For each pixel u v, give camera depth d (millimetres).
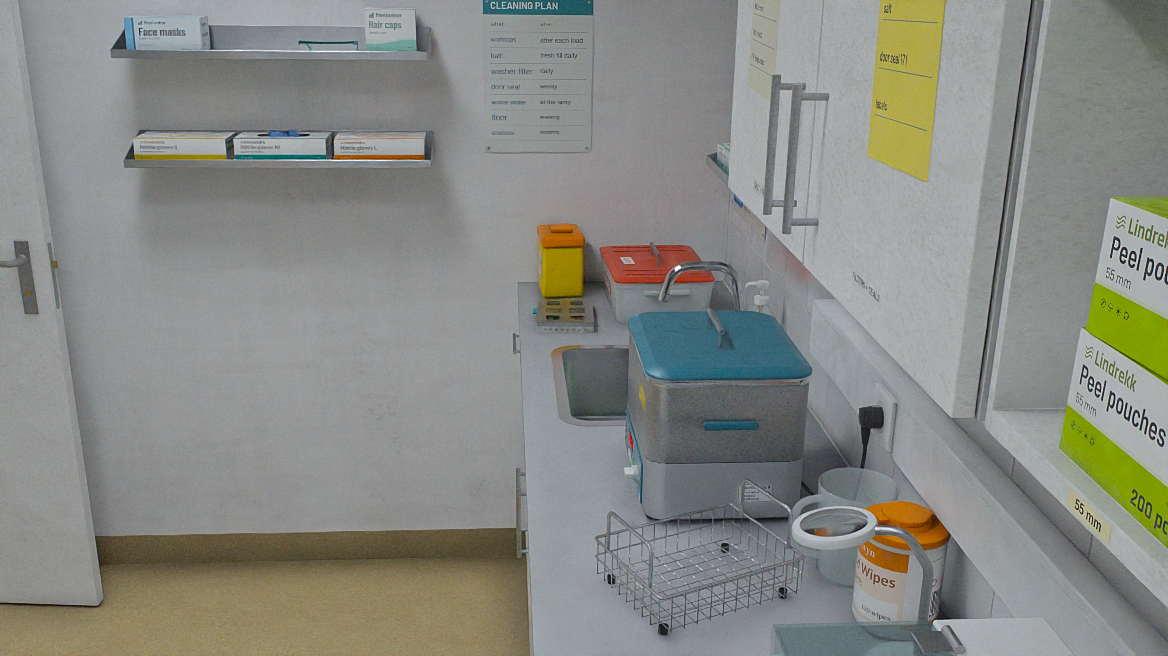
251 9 2979
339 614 3233
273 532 3481
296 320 3265
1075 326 774
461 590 3363
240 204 3145
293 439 3385
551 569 1742
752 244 2923
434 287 3259
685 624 1603
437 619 3215
